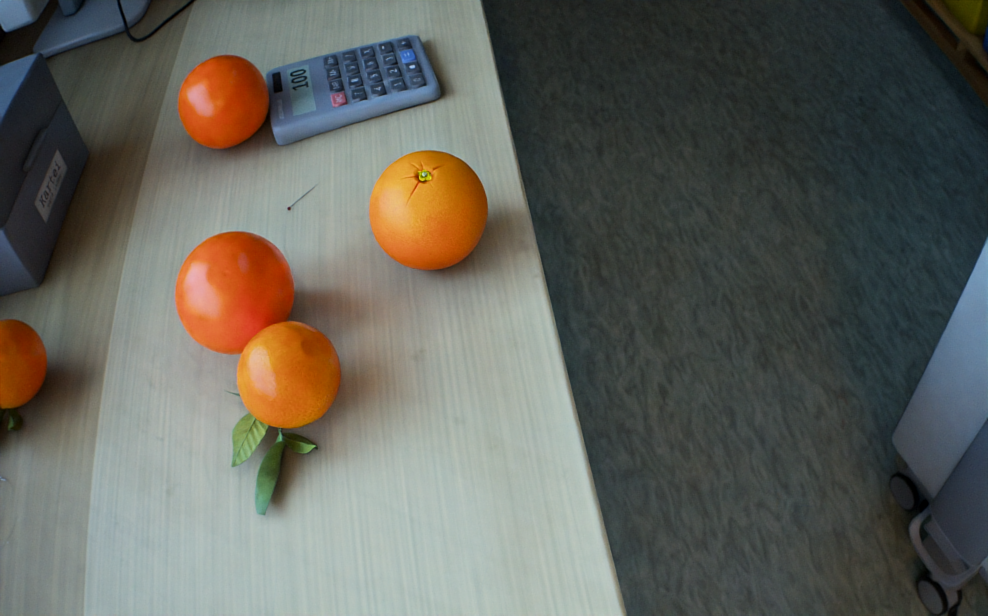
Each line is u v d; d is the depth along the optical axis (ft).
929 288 5.755
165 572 1.476
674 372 5.341
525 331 1.785
